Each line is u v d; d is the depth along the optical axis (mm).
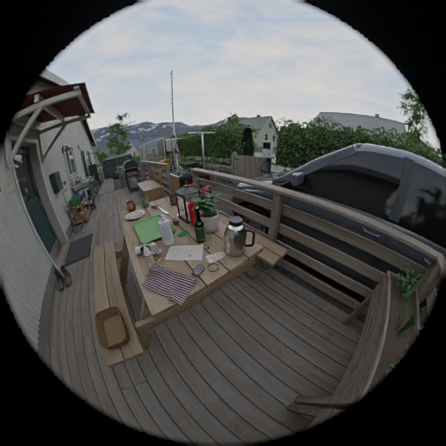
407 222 535
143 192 3239
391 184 624
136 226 1092
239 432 248
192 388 565
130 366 633
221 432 254
